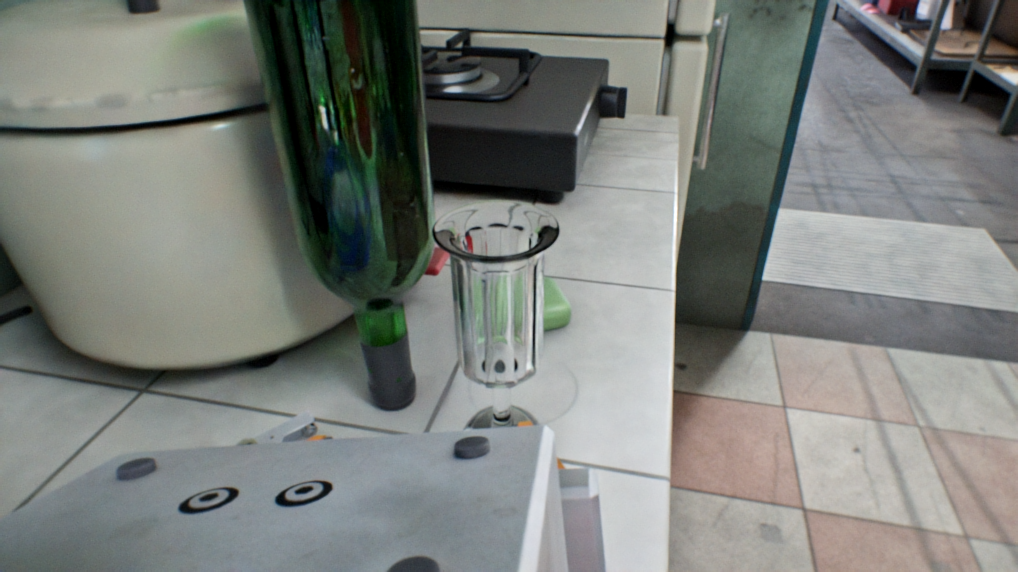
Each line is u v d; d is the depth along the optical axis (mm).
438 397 417
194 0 380
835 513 1267
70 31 324
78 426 395
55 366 445
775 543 1210
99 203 330
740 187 1571
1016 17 4013
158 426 395
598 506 122
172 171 329
